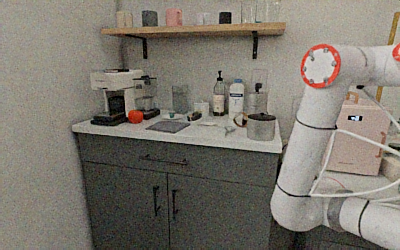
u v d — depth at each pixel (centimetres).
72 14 95.7
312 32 102.6
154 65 127.2
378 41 97.1
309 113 45.3
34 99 83.0
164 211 99.5
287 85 111.5
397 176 79.3
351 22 97.8
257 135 79.4
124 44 128.7
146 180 97.6
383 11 93.9
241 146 79.8
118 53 127.3
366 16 95.9
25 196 82.7
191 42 118.3
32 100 82.3
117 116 99.3
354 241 78.1
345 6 96.9
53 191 94.0
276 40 107.4
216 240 96.2
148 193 99.2
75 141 103.0
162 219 101.1
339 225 56.8
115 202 106.0
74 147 102.7
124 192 102.8
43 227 90.9
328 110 43.5
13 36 74.4
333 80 39.7
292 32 104.8
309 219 57.0
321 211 58.7
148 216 102.8
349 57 39.4
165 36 116.1
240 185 86.2
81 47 101.8
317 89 43.1
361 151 81.4
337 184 65.4
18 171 79.6
